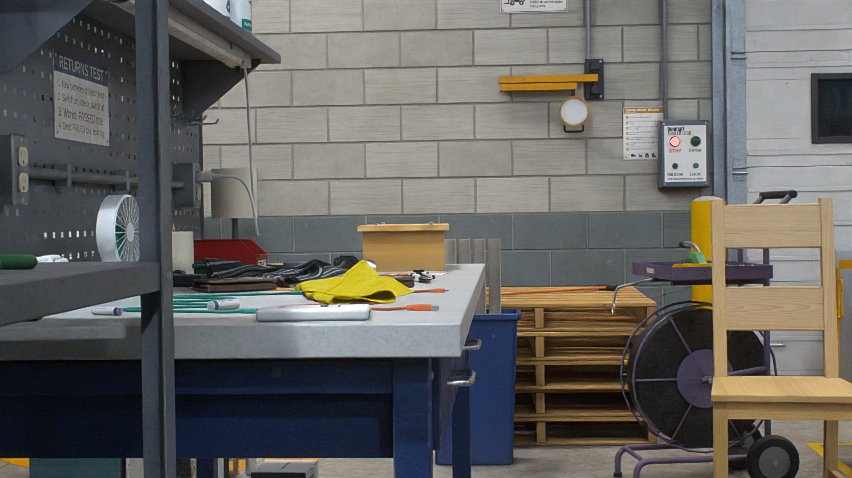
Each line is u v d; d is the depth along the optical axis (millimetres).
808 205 4159
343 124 6726
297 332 1406
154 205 1284
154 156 1283
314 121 6736
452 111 6685
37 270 1087
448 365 1708
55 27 1824
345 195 6733
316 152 6740
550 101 6653
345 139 6727
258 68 6753
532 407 5607
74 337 1424
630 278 6636
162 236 1252
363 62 6713
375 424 1512
